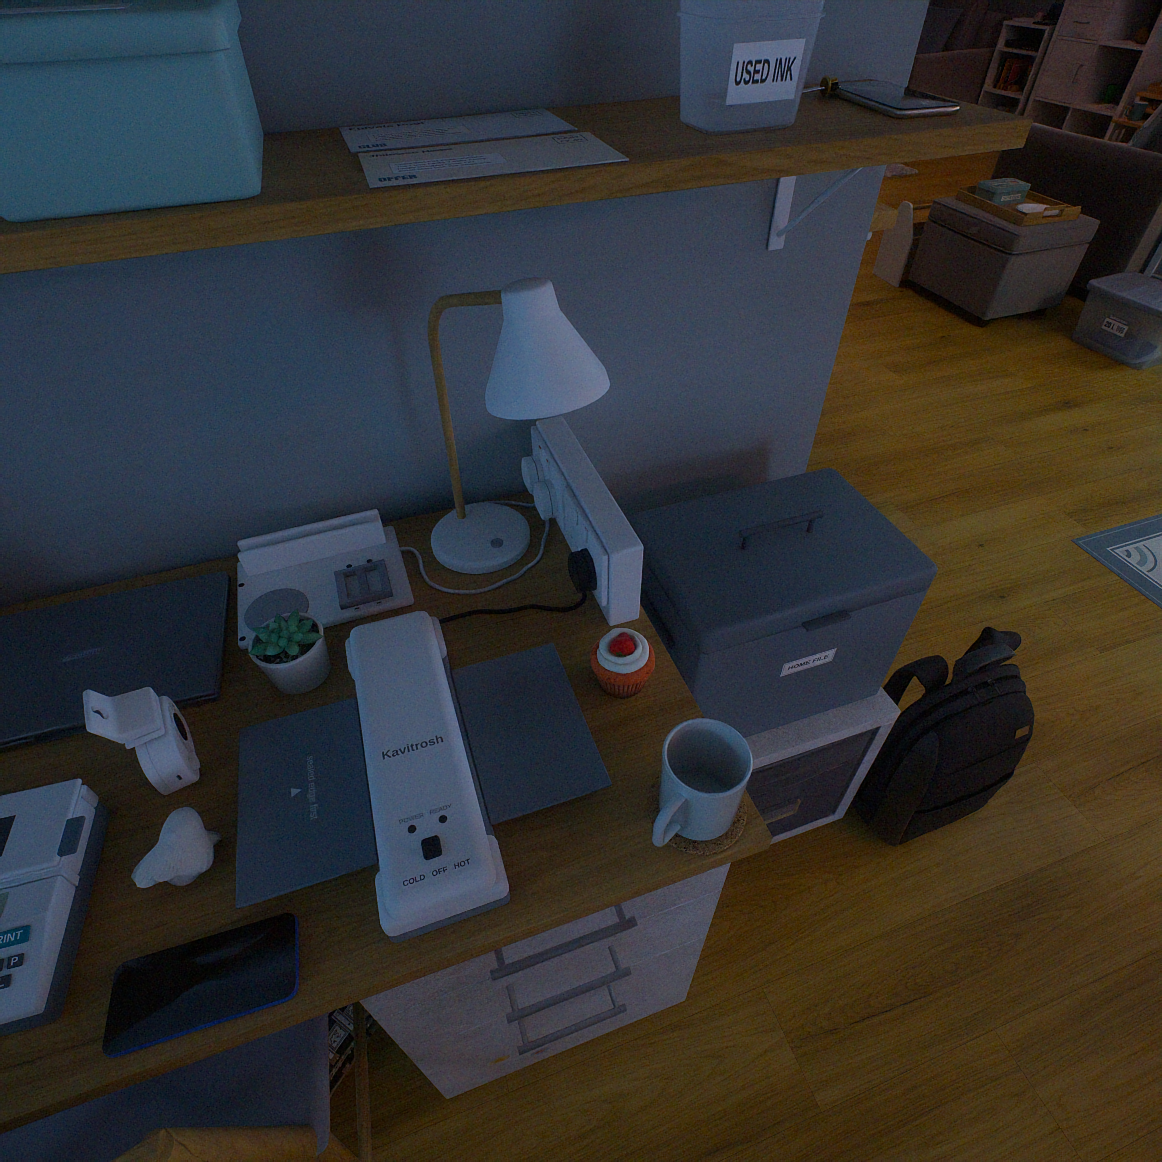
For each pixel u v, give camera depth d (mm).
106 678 793
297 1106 740
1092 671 1714
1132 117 4252
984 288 3017
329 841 646
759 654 948
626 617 862
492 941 603
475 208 558
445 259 825
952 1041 1160
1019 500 2212
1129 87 4401
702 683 951
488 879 579
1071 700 1652
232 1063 769
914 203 4463
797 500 1072
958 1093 1109
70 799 633
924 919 1300
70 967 582
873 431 2520
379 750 663
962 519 2149
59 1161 711
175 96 465
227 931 604
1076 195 3179
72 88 446
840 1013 1192
